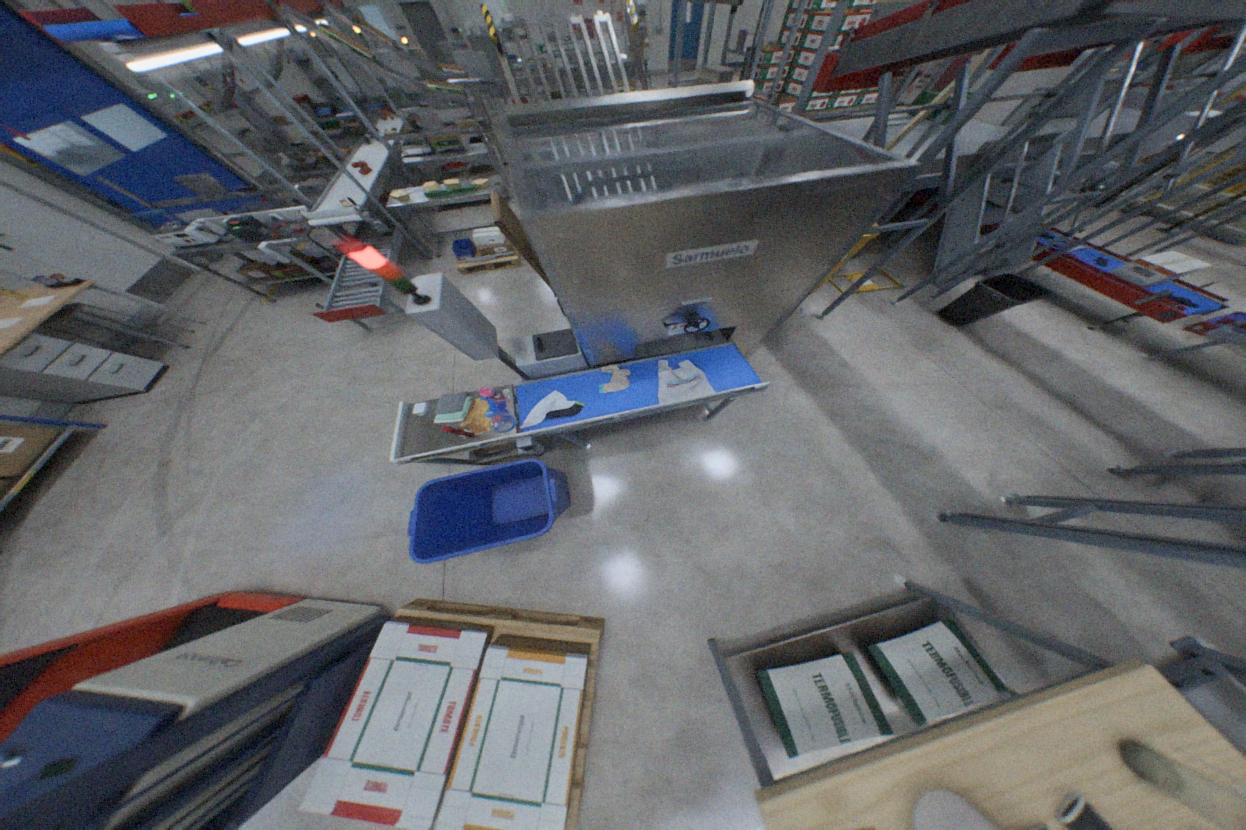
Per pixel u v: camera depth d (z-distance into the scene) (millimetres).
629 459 2077
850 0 2232
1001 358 2475
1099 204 3829
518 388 1607
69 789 703
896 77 7628
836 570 1651
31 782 802
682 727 1328
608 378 1623
